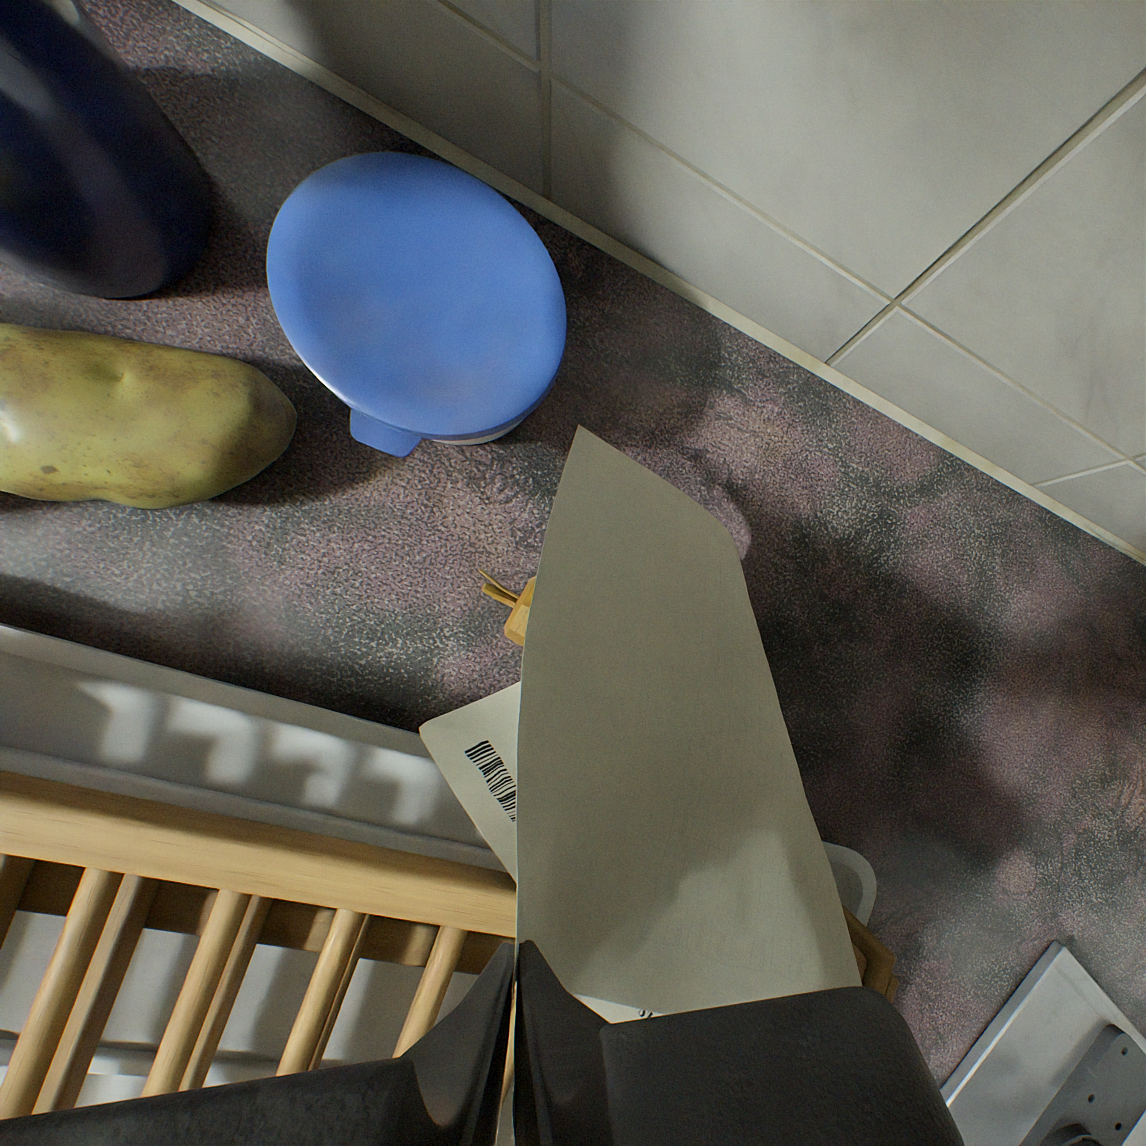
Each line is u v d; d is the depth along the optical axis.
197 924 0.210
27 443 0.185
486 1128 0.077
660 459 0.293
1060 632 0.387
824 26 0.159
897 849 0.359
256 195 0.233
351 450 0.250
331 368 0.199
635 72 0.191
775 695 0.260
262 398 0.210
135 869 0.174
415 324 0.208
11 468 0.187
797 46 0.167
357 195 0.198
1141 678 0.415
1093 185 0.176
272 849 0.186
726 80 0.183
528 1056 0.077
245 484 0.239
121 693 0.228
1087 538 0.389
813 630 0.328
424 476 0.260
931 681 0.357
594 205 0.257
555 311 0.220
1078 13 0.139
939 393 0.304
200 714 0.237
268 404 0.212
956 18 0.148
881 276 0.240
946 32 0.151
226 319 0.233
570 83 0.204
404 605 0.261
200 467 0.205
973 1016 0.390
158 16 0.219
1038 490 0.366
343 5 0.204
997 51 0.151
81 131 0.168
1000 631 0.371
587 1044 0.076
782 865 0.210
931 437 0.342
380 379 0.206
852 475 0.329
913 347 0.276
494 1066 0.081
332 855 0.192
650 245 0.270
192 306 0.229
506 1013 0.101
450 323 0.211
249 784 0.245
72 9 0.162
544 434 0.275
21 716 0.220
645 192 0.239
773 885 0.204
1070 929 0.412
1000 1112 0.389
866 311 0.263
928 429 0.338
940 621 0.356
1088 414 0.279
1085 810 0.408
